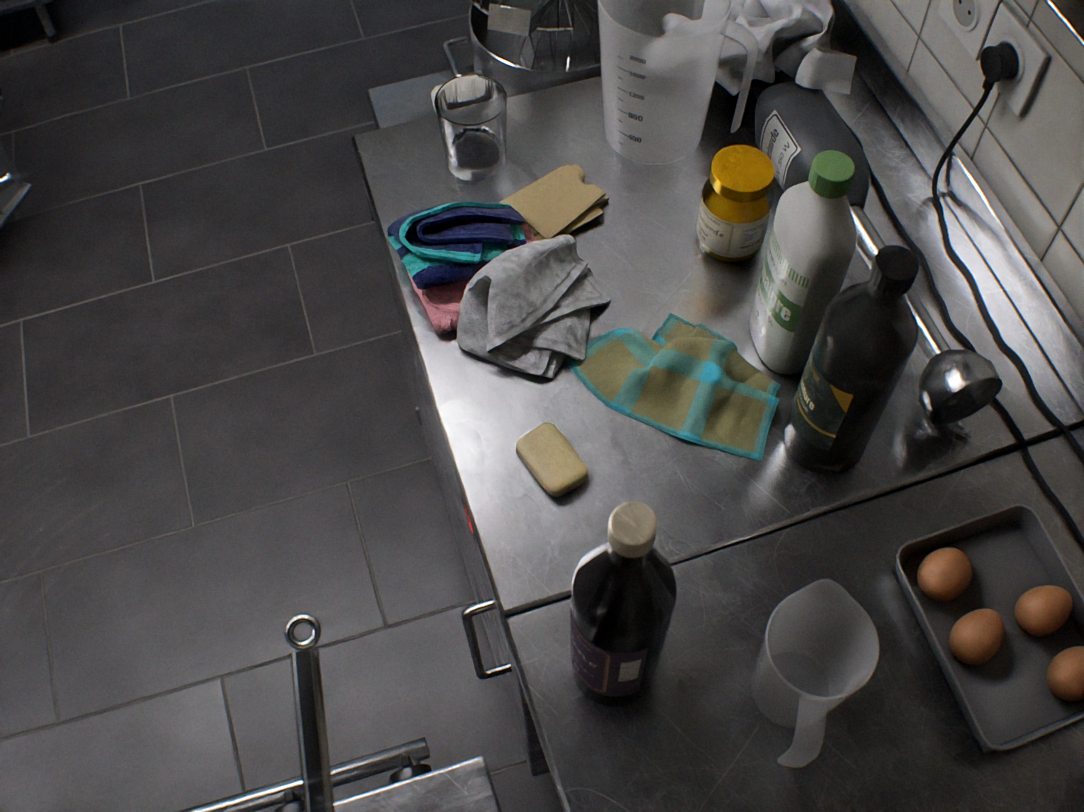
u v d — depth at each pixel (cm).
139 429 209.2
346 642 187.4
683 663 94.1
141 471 204.5
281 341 219.6
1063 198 104.3
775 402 105.0
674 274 115.6
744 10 127.4
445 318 110.5
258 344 219.2
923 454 104.4
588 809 87.7
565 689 92.9
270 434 208.6
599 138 125.7
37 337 220.5
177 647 186.7
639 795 88.3
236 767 176.1
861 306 84.7
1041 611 90.9
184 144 248.2
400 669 185.0
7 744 177.2
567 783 88.8
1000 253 113.3
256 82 258.6
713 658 94.3
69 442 207.7
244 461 205.6
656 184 122.1
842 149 113.4
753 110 128.2
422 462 205.4
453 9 271.6
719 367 106.0
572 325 109.6
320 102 254.6
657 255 116.9
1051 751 89.5
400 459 205.8
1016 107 105.8
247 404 212.0
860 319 84.9
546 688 93.0
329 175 242.6
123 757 176.6
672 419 106.2
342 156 245.5
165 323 222.1
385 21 269.5
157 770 175.6
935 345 103.6
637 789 88.5
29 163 246.2
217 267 229.4
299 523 199.0
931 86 121.5
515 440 105.4
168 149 247.5
